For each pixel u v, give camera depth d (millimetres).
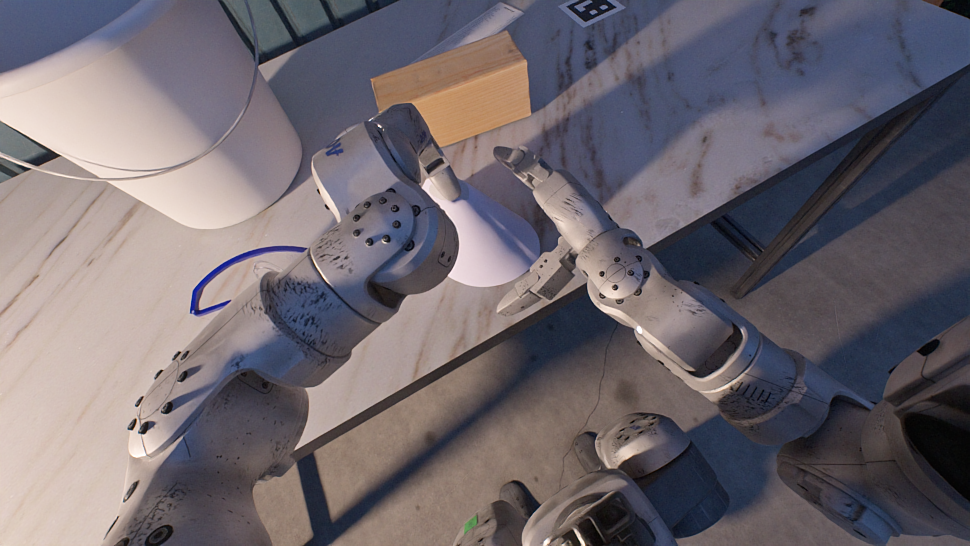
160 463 185
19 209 705
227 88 475
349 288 200
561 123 591
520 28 719
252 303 205
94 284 591
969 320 127
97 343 538
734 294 1220
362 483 1152
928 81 519
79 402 499
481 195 445
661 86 593
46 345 551
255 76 490
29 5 491
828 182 791
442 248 214
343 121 676
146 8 367
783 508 971
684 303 264
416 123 304
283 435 221
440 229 209
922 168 1332
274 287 210
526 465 1105
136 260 600
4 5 476
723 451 1046
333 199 219
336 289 200
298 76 762
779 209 1345
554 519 396
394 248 199
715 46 614
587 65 642
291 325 202
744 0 653
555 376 1205
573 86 624
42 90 368
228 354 197
